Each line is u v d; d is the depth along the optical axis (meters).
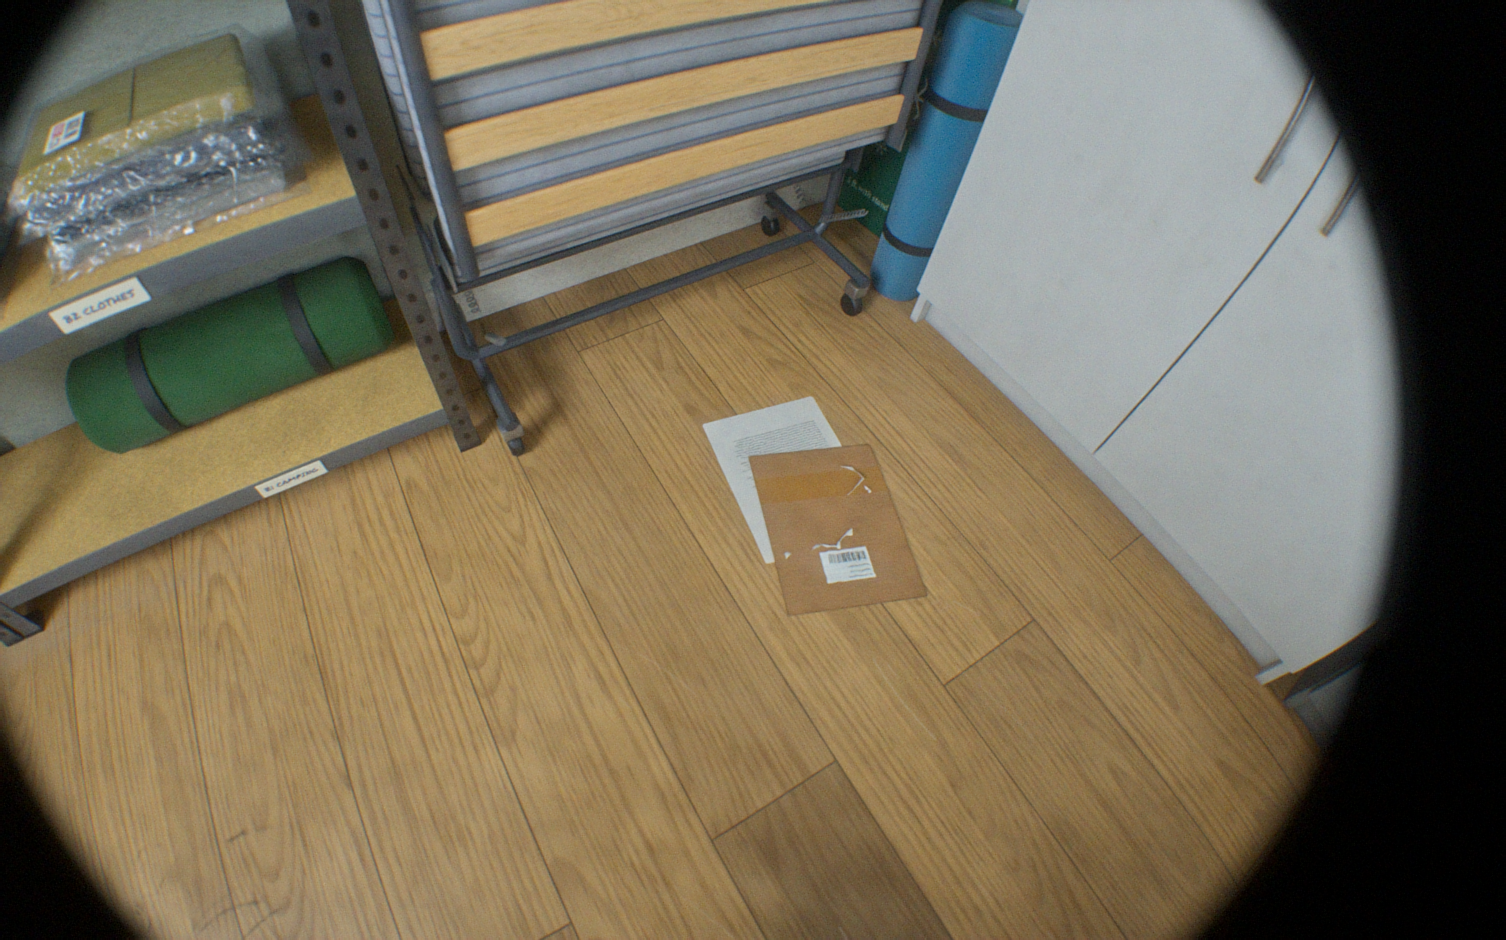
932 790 0.781
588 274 1.322
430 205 1.051
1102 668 0.872
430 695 0.840
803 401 1.154
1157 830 0.738
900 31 0.832
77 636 0.855
